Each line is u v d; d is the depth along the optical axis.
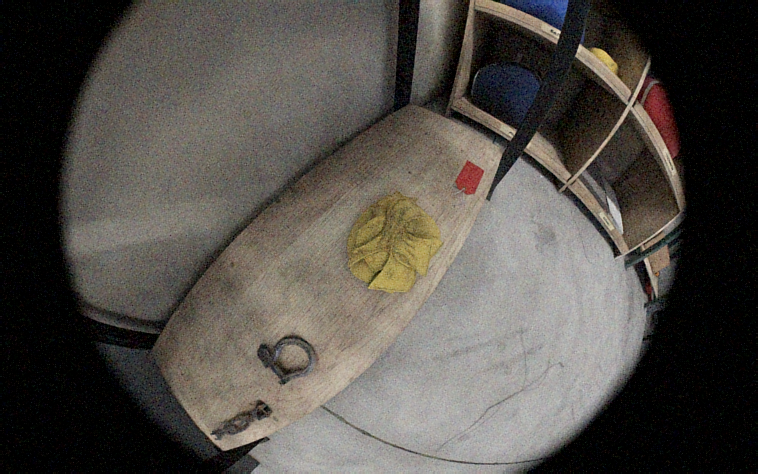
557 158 0.546
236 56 0.169
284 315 0.223
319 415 0.202
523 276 0.377
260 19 0.149
